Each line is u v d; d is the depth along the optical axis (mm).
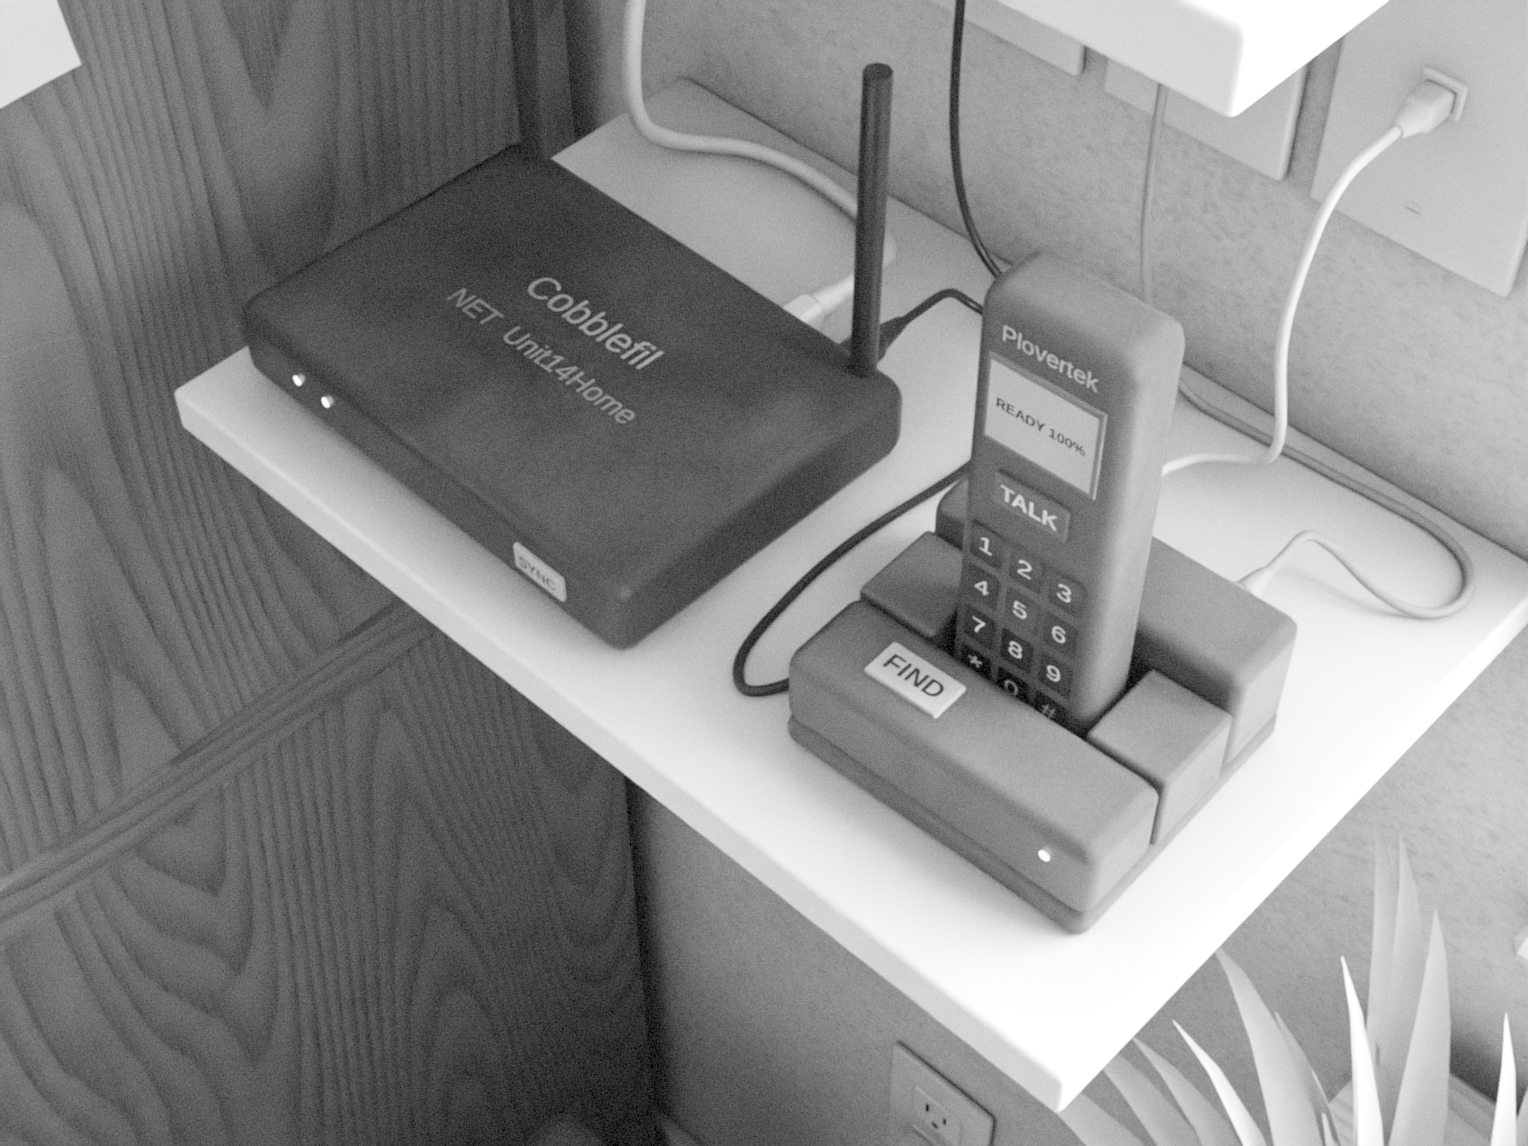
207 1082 1126
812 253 839
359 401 742
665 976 1468
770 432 727
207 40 783
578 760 1233
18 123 743
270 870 1072
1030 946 639
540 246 788
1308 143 706
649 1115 1557
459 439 725
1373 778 693
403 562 738
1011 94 787
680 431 727
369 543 744
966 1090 1248
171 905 1028
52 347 803
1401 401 738
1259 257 747
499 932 1267
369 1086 1248
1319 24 385
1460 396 719
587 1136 1276
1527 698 773
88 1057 1041
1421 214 683
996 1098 1227
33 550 847
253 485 919
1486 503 737
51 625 875
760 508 714
